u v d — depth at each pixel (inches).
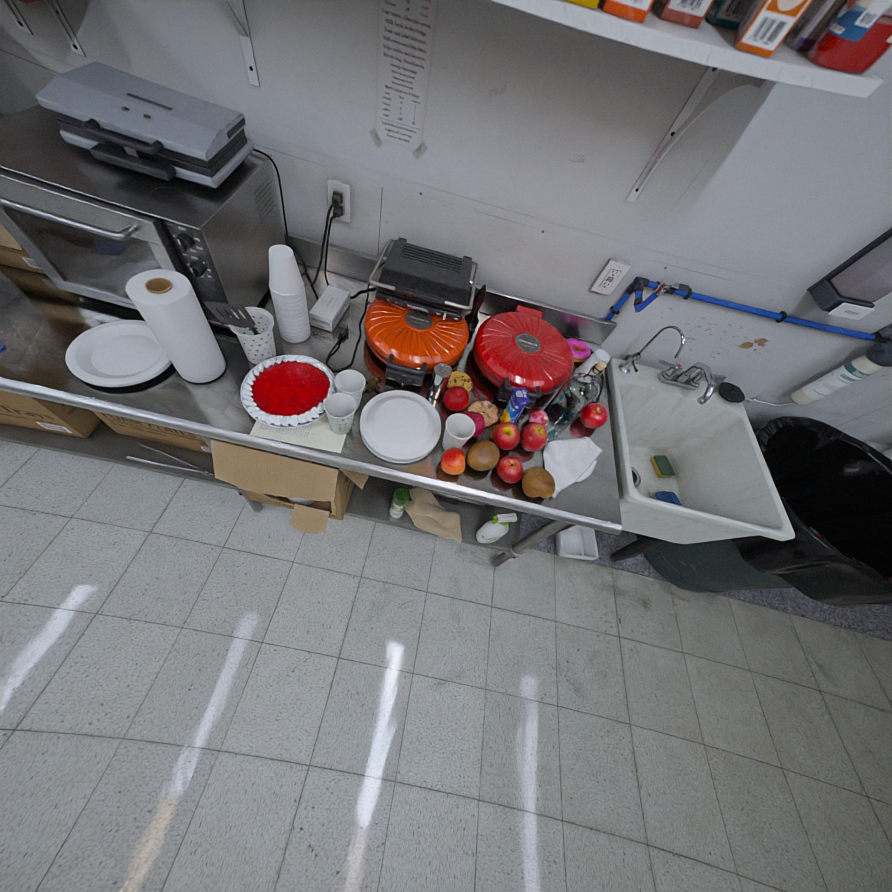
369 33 34.83
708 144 37.20
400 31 34.35
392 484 62.90
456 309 45.11
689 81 34.06
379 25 34.30
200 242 34.45
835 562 48.79
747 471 52.98
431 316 46.47
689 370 54.99
